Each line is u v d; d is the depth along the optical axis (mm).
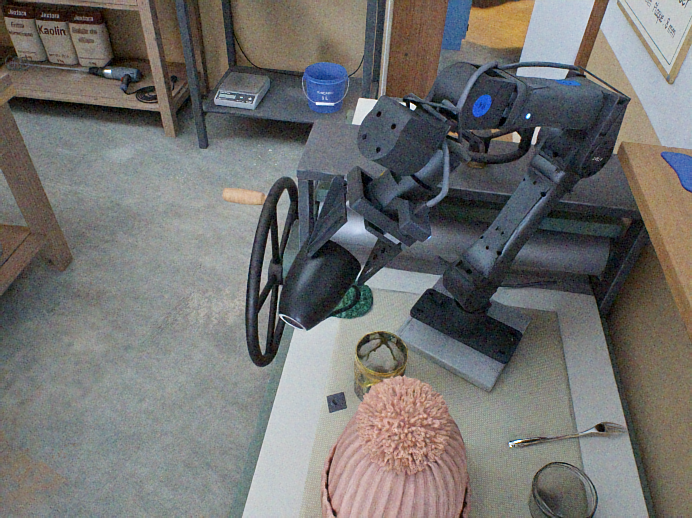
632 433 867
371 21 2342
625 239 952
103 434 1718
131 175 2731
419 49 3210
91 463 1648
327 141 981
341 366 910
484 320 921
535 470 790
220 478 1631
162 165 2804
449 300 990
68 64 3237
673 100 947
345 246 1127
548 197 779
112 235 2400
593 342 968
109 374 1880
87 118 3119
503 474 784
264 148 2954
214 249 2359
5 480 1598
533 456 806
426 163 591
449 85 592
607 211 879
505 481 776
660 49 999
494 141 1004
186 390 1847
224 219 2508
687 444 772
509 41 4188
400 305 1014
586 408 869
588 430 825
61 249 2191
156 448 1692
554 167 760
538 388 893
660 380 871
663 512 809
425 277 1071
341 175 910
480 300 868
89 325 2032
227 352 1968
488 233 835
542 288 1063
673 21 960
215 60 3287
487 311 906
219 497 1590
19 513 1532
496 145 994
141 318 2066
